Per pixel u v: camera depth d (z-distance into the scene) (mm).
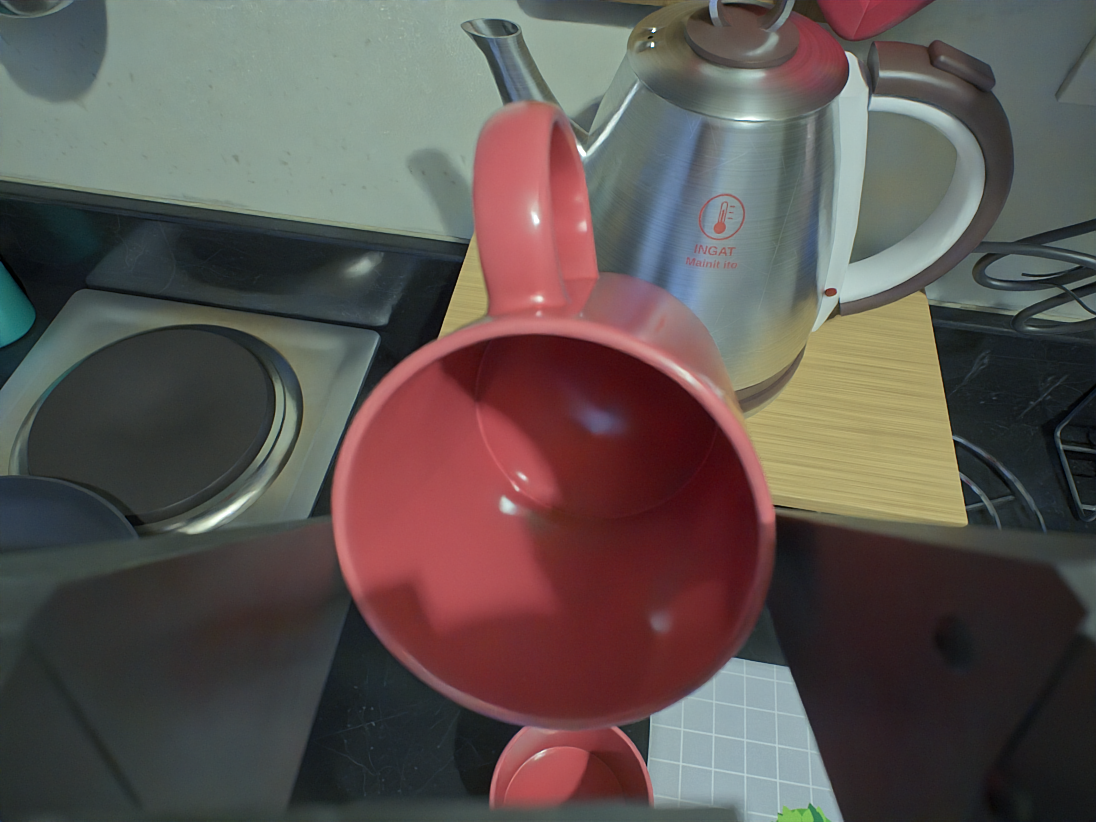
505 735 449
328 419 575
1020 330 436
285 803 108
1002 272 495
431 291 578
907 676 85
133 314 635
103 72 483
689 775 436
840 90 287
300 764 438
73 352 612
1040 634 61
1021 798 64
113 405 559
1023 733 64
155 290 640
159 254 597
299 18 428
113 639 67
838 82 288
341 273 579
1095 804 56
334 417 576
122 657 68
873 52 300
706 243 309
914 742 83
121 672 68
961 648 72
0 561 74
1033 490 557
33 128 535
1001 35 372
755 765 440
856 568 98
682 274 321
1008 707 66
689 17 299
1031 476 564
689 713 456
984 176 322
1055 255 370
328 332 626
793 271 328
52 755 59
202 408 559
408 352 622
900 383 425
